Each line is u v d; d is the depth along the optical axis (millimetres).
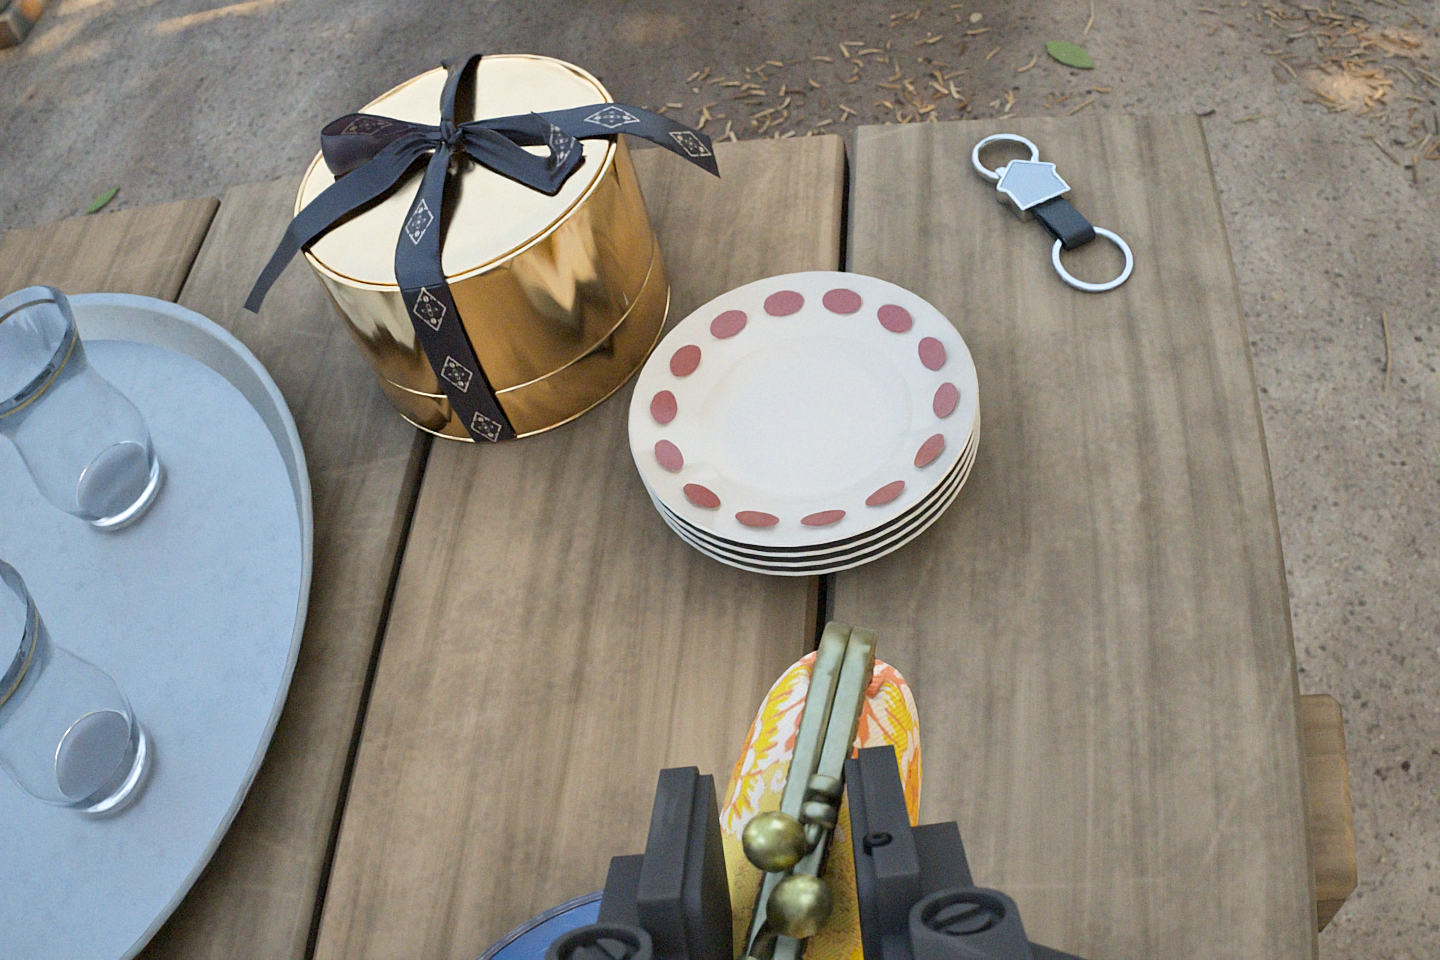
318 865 408
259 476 500
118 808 427
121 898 407
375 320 443
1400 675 1107
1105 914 350
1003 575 417
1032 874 361
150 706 449
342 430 508
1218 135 1527
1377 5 1620
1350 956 979
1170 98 1578
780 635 422
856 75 1708
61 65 2226
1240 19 1646
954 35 1720
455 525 472
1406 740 1071
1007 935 136
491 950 353
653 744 409
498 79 477
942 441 411
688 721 411
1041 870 361
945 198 514
